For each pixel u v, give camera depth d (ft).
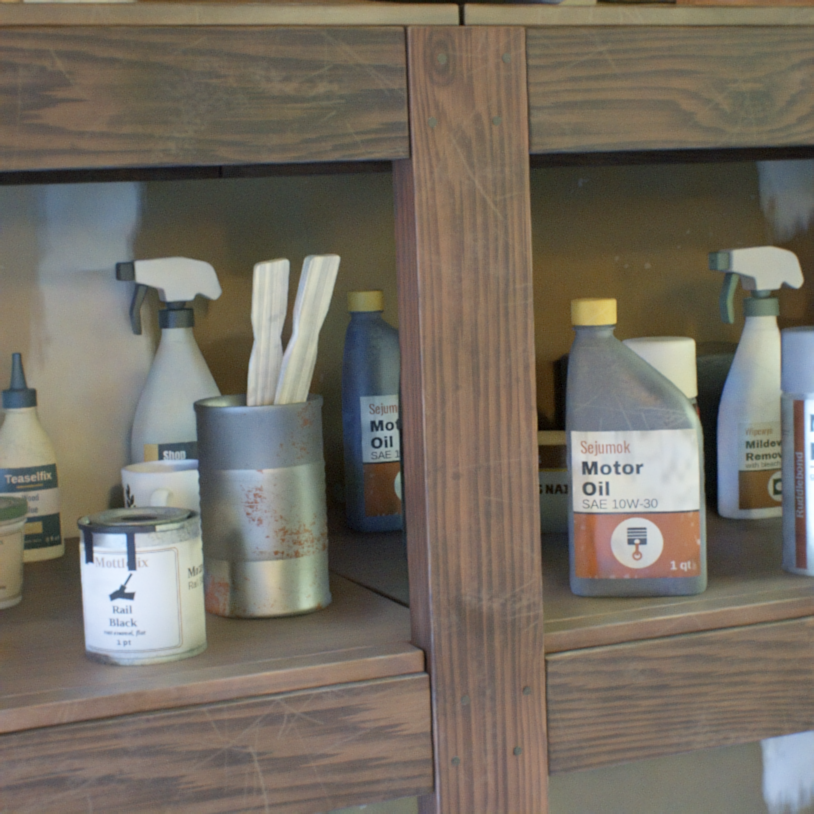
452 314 4.232
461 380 4.256
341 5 4.092
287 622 4.650
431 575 4.270
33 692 4.071
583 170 6.631
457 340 4.243
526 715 4.398
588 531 4.775
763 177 6.928
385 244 6.358
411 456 4.308
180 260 5.687
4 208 5.843
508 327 4.291
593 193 6.654
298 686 4.193
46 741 3.956
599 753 4.494
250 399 4.638
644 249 6.756
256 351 4.572
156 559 4.255
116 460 6.051
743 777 7.129
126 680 4.138
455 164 4.203
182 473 5.221
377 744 4.260
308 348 4.627
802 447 4.935
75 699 3.998
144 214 6.020
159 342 6.077
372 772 4.262
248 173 6.002
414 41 4.138
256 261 6.183
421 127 4.162
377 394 5.817
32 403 5.578
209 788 4.110
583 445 4.753
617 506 4.751
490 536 4.320
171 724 4.062
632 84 4.369
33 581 5.295
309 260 4.495
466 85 4.196
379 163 6.176
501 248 4.266
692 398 5.291
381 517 5.858
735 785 7.117
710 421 6.183
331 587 5.053
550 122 4.294
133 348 6.041
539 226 6.582
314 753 4.201
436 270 4.207
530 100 4.270
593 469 4.751
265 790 4.162
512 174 4.261
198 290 5.718
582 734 4.471
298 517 4.695
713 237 6.866
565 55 4.294
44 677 4.193
